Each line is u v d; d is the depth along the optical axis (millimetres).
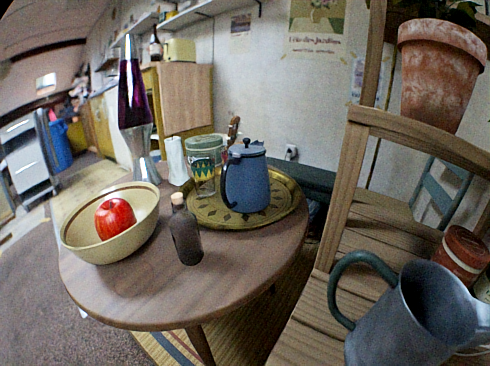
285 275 810
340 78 946
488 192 355
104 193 284
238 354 528
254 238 317
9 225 768
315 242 995
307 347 204
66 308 499
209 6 885
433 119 154
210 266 261
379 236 387
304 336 215
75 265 218
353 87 935
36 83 1929
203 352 366
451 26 85
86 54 2302
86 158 2220
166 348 505
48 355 316
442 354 92
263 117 1314
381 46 215
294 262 874
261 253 290
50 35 1136
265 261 277
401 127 157
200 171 368
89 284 199
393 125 160
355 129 185
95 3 1169
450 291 140
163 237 300
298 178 955
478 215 394
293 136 1275
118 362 423
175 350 506
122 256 214
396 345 120
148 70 892
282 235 327
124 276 224
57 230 862
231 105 1389
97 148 2090
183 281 235
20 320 336
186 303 209
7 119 1553
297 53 980
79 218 236
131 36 256
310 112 1138
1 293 347
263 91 1215
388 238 382
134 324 175
